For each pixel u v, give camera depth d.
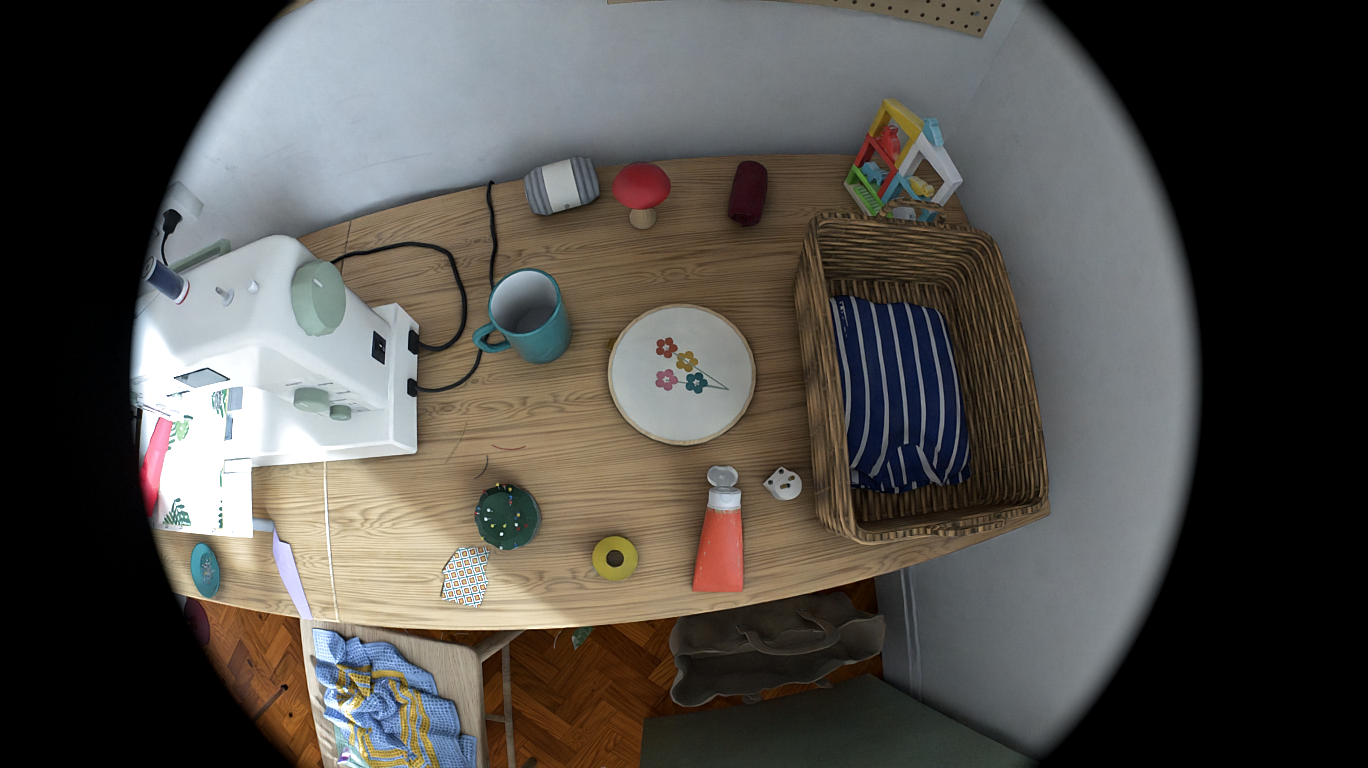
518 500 0.506
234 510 0.455
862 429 0.556
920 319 0.595
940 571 0.908
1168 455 0.340
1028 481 0.459
